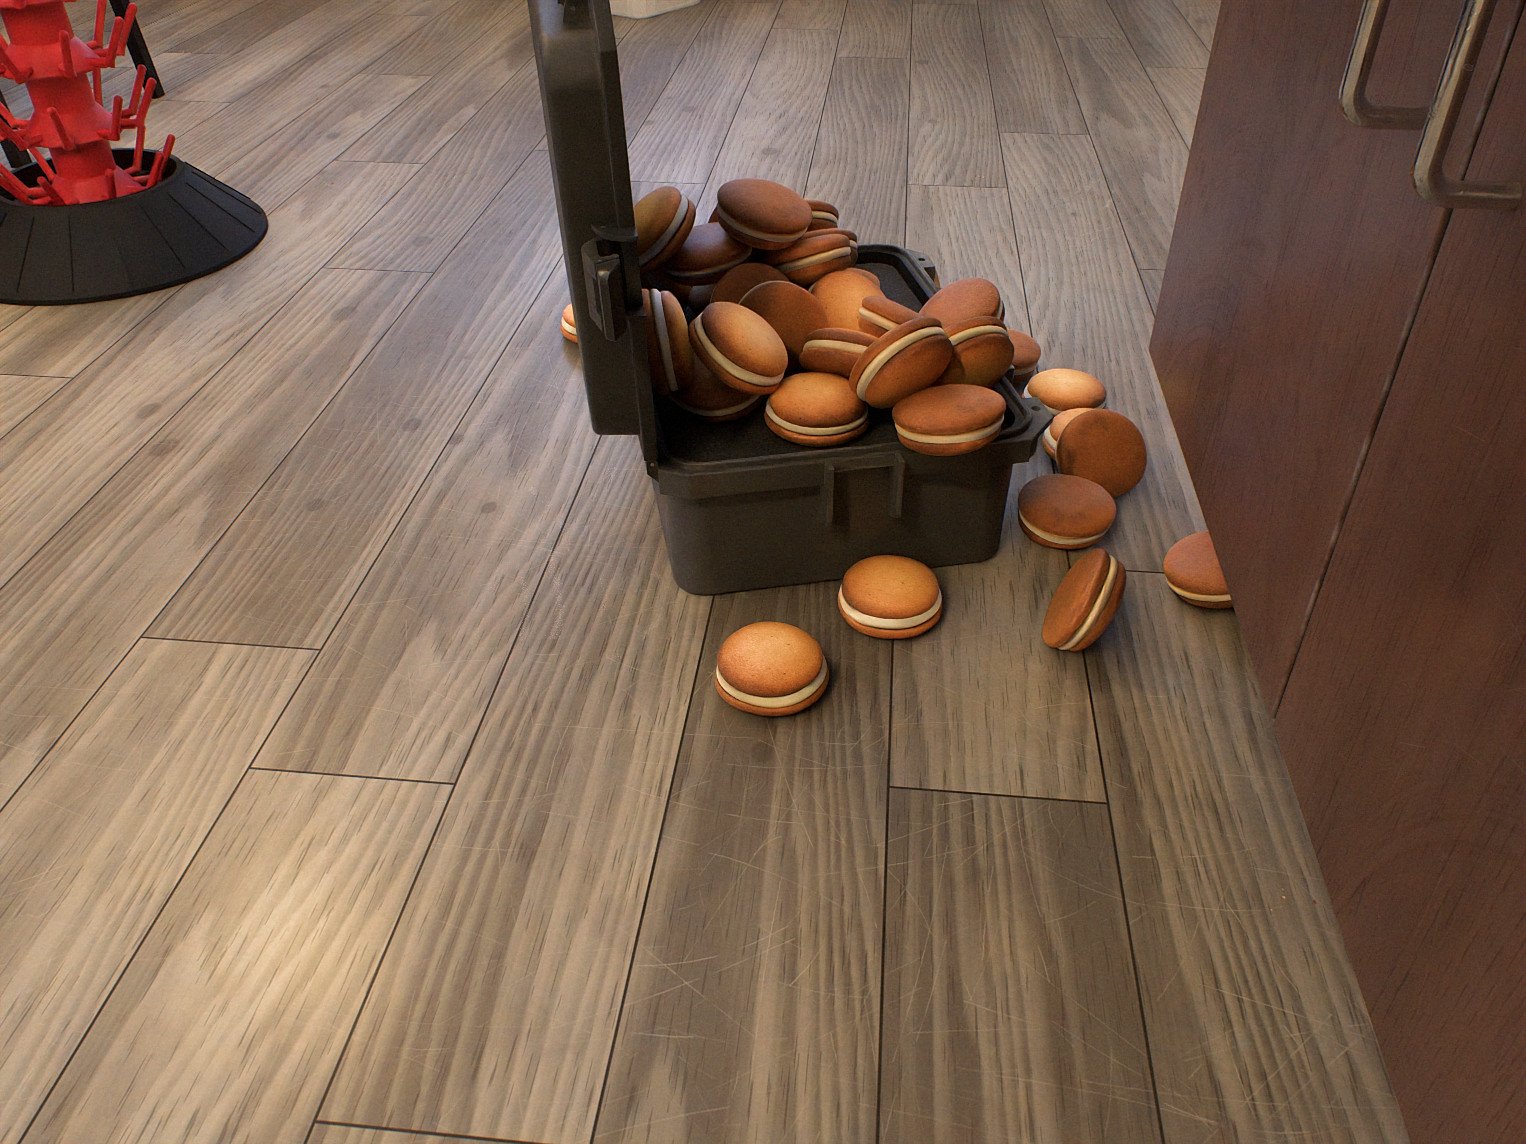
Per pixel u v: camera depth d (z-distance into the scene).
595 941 0.733
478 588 1.014
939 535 1.012
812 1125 0.641
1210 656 0.944
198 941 0.733
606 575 1.029
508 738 0.872
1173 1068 0.667
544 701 0.903
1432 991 0.486
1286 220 0.722
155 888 0.765
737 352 0.924
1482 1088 0.444
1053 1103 0.651
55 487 1.139
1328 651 0.616
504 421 1.238
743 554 0.983
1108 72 2.303
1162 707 0.898
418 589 1.013
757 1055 0.673
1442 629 0.496
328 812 0.816
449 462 1.175
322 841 0.796
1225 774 0.844
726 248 1.056
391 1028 0.686
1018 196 1.764
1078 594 0.903
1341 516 0.613
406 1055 0.673
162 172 1.604
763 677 0.872
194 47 2.455
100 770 0.847
